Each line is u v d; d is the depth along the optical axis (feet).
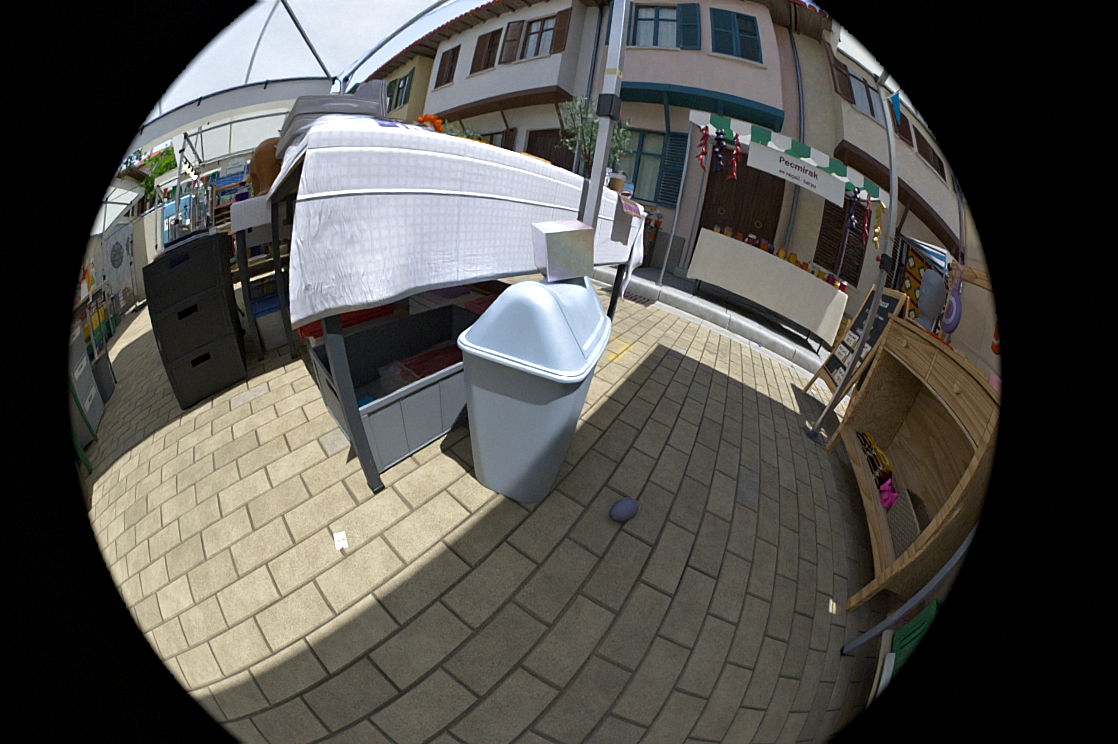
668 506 2.293
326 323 1.260
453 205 1.500
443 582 1.546
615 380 4.057
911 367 1.329
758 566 1.680
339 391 1.483
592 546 1.932
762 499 2.347
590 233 1.721
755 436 3.303
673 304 8.581
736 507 2.273
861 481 1.827
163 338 1.374
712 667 1.009
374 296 1.342
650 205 12.803
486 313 1.549
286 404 2.594
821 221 7.567
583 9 7.362
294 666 0.664
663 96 8.483
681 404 3.759
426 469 2.337
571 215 2.480
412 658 1.049
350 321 3.036
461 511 2.061
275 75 2.127
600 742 0.653
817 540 1.777
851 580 1.176
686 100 8.285
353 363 2.851
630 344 5.296
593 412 3.360
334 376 1.445
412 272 1.508
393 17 1.973
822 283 5.987
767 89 5.030
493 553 1.799
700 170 10.500
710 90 6.806
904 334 1.467
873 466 1.843
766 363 5.936
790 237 8.921
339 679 0.747
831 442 2.991
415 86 16.284
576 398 1.664
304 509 1.686
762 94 5.381
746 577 1.611
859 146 3.284
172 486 1.085
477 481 2.331
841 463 2.842
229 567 0.966
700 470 2.703
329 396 2.367
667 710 0.794
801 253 8.989
